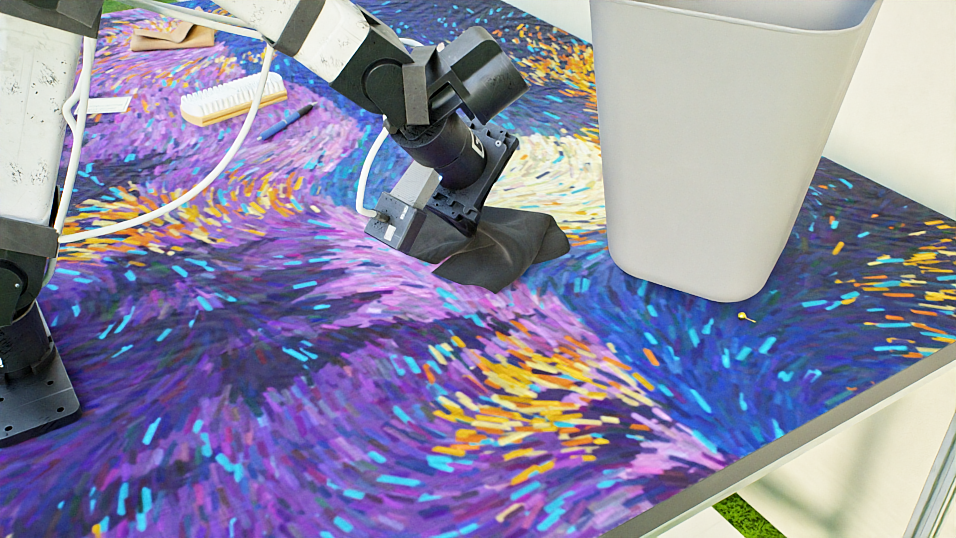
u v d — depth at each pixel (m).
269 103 1.275
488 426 0.742
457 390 0.778
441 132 0.759
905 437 1.428
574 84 1.345
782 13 0.882
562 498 0.678
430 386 0.782
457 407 0.760
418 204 0.809
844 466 1.560
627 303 0.885
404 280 0.916
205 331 0.845
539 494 0.681
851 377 0.795
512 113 1.257
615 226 0.880
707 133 0.761
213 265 0.937
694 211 0.815
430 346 0.828
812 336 0.843
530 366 0.805
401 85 0.719
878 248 0.971
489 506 0.671
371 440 0.727
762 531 1.776
